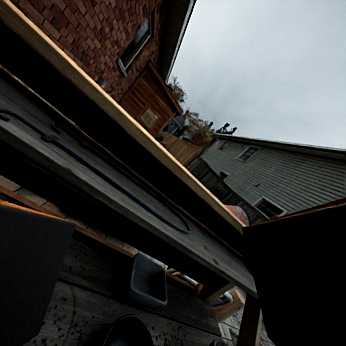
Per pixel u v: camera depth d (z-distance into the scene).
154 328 0.360
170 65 4.699
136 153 0.351
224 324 1.878
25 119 0.211
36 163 0.332
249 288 0.397
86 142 0.305
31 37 0.210
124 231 0.443
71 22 1.346
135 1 1.844
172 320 0.413
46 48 0.217
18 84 0.272
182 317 0.446
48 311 0.250
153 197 0.371
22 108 0.235
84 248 0.380
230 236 0.511
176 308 0.454
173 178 0.391
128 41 2.372
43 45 0.215
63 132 0.276
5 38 0.245
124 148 0.343
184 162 5.819
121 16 1.828
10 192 0.363
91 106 0.300
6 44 0.248
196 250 0.323
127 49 3.315
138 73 3.893
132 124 0.274
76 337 0.252
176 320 0.427
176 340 0.378
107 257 0.410
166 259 0.518
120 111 0.263
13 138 0.182
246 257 0.571
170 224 0.313
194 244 0.340
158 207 0.346
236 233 0.509
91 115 0.307
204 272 0.576
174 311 0.440
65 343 0.238
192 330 0.437
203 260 0.324
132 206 0.261
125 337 0.280
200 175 5.737
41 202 1.282
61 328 0.247
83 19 1.424
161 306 0.420
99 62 2.132
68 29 1.369
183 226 0.374
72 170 0.211
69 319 0.262
